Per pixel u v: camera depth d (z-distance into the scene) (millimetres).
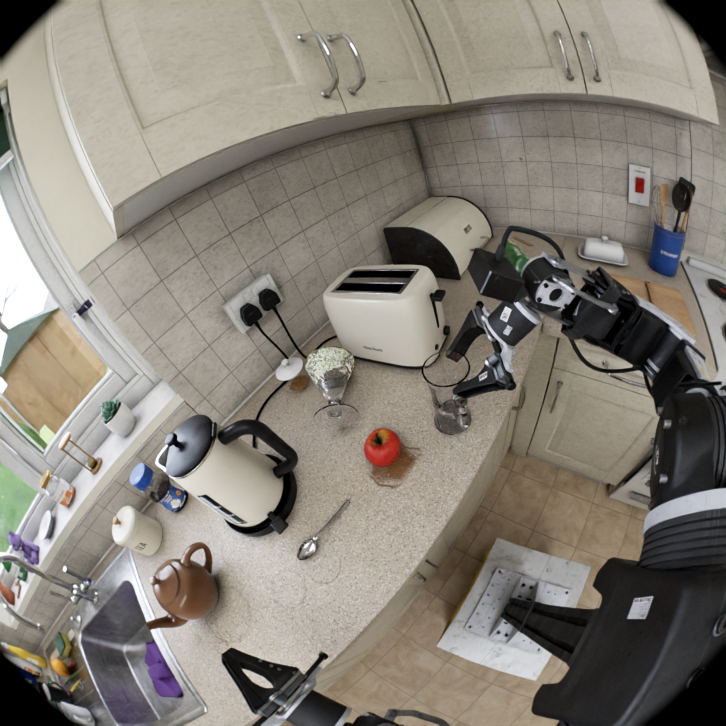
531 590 476
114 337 566
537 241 888
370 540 390
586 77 282
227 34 186
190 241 528
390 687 586
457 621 497
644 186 499
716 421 79
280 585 361
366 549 380
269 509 435
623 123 411
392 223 907
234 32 190
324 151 703
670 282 503
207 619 318
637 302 231
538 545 868
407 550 361
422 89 497
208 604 309
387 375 650
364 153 811
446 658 640
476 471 419
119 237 406
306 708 121
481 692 462
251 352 728
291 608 326
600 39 165
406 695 540
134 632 369
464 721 362
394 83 431
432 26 386
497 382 318
